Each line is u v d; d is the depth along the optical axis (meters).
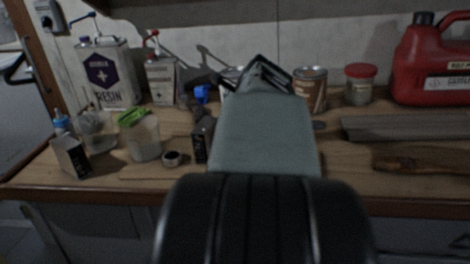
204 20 1.117
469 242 0.719
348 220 0.147
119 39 1.112
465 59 0.877
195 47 1.174
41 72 1.385
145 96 1.255
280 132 0.232
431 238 0.731
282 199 0.159
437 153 0.776
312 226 0.147
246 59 1.168
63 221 0.922
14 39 2.539
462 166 0.727
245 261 0.140
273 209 0.153
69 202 0.795
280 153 0.213
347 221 0.147
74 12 1.175
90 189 0.761
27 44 1.324
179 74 1.118
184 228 0.148
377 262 0.137
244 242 0.143
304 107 0.265
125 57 1.092
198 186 0.169
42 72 1.385
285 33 1.098
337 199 0.158
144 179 0.798
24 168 0.894
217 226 0.150
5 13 2.901
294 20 1.071
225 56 1.174
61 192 0.780
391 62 1.094
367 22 1.039
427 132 0.825
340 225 0.145
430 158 0.762
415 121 0.876
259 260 0.138
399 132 0.837
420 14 0.889
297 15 1.061
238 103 0.268
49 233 0.954
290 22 1.076
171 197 0.163
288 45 1.118
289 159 0.208
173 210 0.155
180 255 0.141
